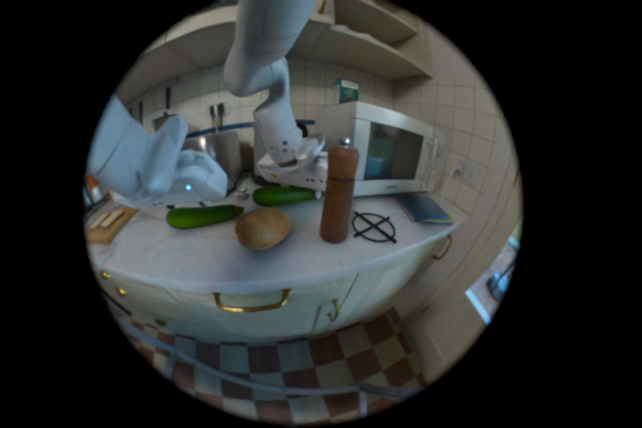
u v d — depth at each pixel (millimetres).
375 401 241
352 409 227
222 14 121
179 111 451
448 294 413
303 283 213
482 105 163
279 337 580
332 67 505
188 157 108
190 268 192
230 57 112
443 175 448
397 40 326
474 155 275
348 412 212
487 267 234
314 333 618
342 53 379
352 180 211
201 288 180
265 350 617
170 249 218
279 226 230
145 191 74
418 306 591
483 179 253
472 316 224
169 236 250
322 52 390
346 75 535
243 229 204
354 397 305
